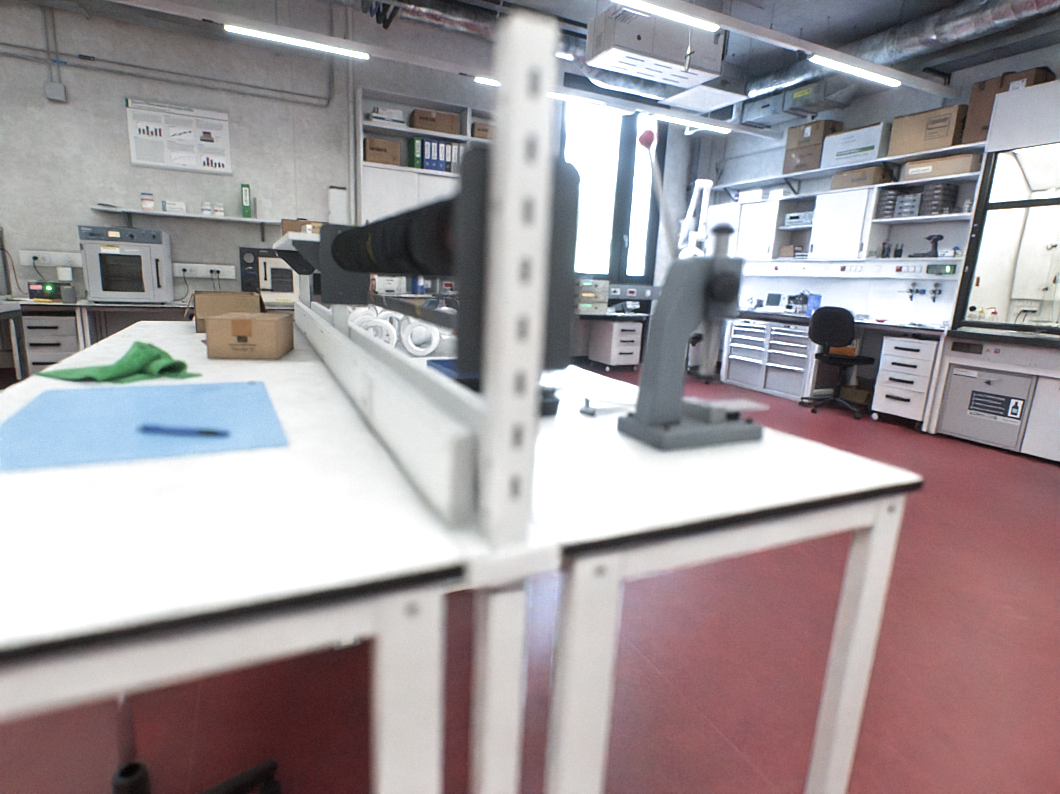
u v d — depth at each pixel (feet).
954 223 17.534
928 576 7.843
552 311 1.835
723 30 19.496
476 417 2.248
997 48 15.534
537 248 1.617
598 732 2.113
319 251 5.021
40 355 15.771
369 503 2.074
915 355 16.116
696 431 2.954
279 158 19.172
